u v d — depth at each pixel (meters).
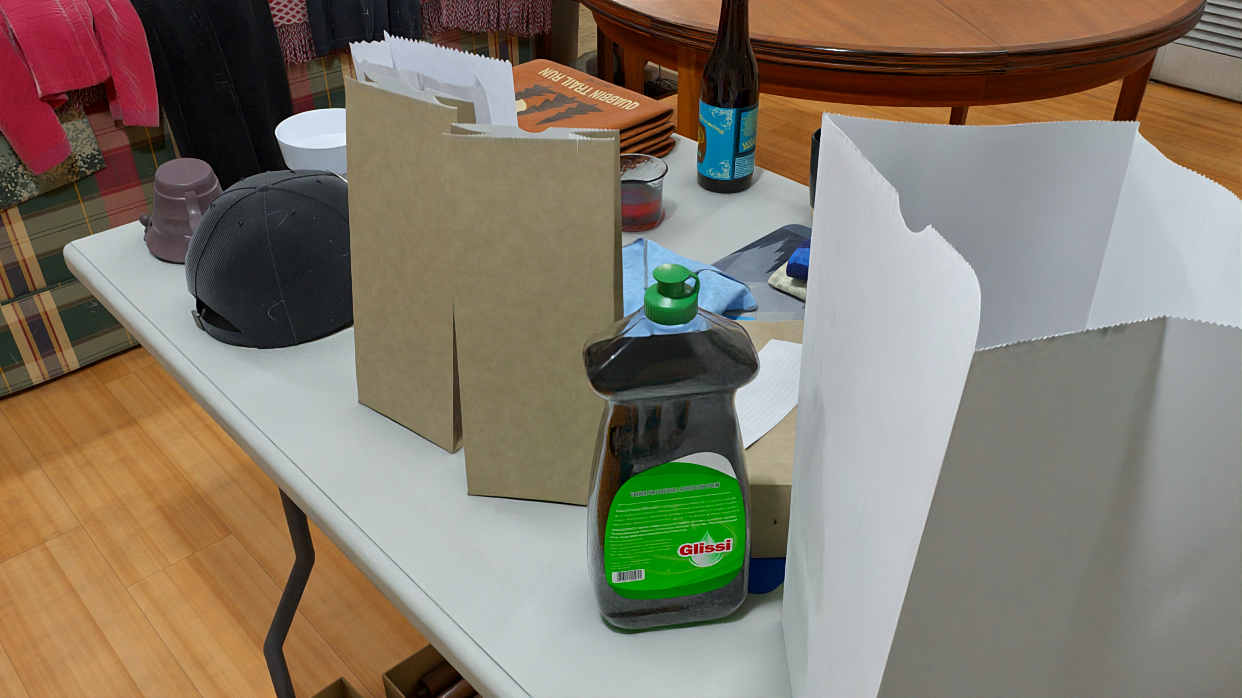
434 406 0.869
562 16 3.310
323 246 0.990
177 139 2.171
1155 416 0.377
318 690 1.566
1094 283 0.558
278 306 0.984
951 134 0.501
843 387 0.519
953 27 1.867
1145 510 0.395
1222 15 3.456
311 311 0.999
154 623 1.674
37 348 2.161
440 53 0.915
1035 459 0.378
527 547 0.787
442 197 0.777
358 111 0.800
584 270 0.732
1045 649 0.434
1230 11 3.426
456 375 0.855
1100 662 0.434
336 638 1.647
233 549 1.810
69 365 2.216
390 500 0.831
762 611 0.734
